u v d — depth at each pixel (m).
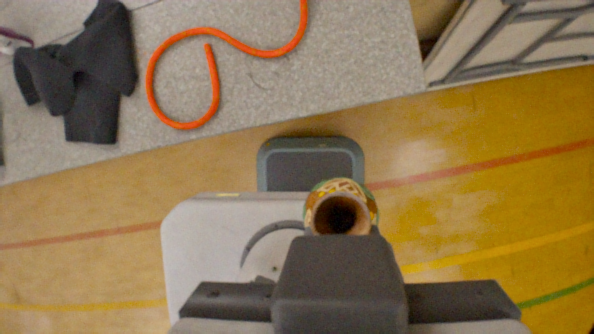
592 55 1.145
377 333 0.063
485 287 0.091
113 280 1.582
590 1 0.657
